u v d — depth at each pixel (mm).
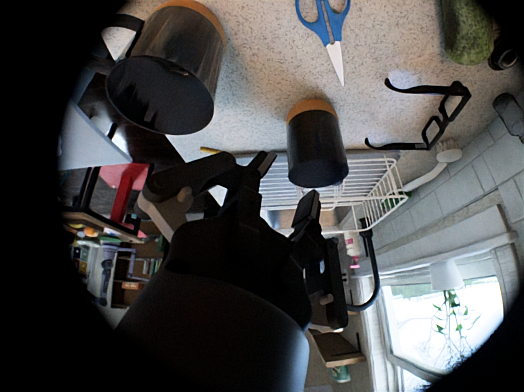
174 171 102
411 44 249
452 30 200
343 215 1037
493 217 399
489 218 409
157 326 53
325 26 220
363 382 1199
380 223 967
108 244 1772
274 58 256
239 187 131
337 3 205
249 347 55
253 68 266
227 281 89
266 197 636
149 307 59
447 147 428
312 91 307
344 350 1344
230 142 395
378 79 295
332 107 317
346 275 1548
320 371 2467
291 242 133
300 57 258
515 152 346
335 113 315
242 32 224
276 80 285
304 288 117
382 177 530
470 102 343
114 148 420
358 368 1312
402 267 722
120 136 1625
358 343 1292
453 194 520
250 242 100
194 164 113
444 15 197
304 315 105
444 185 553
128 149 1786
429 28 230
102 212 3093
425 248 637
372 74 287
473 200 455
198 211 3292
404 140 434
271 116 345
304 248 127
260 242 115
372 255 866
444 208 555
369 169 487
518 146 339
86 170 2000
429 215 620
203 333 53
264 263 109
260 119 348
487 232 413
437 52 258
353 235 1101
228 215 112
